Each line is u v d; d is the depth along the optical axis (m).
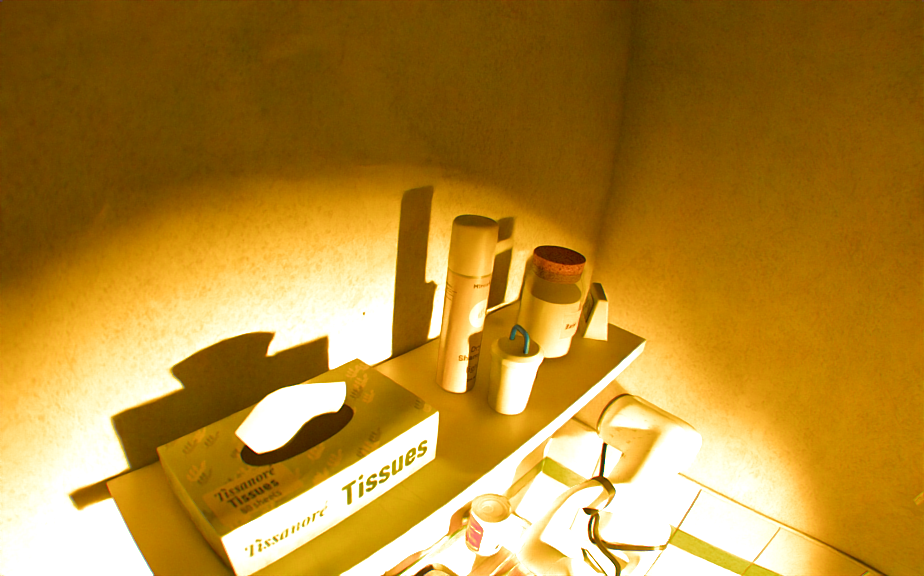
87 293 0.296
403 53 0.444
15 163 0.208
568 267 0.583
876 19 0.458
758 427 0.802
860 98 0.499
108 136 0.265
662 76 0.765
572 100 0.699
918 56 0.443
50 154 0.227
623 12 0.723
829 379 0.669
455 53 0.493
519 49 0.566
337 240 0.478
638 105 0.816
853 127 0.522
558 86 0.658
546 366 0.624
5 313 0.231
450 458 0.461
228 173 0.363
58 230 0.256
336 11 0.369
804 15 0.515
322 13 0.360
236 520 0.293
